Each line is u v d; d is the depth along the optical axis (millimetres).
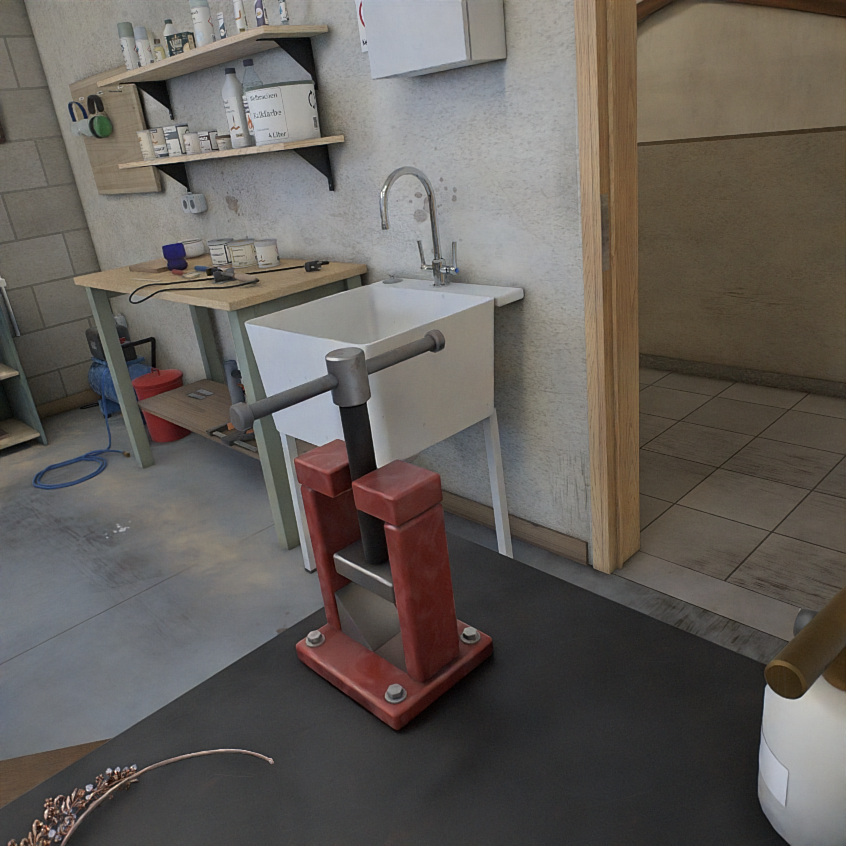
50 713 1942
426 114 2116
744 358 3453
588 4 1646
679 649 628
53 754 1199
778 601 2004
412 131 2178
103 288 2887
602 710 576
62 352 4298
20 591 2531
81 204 4210
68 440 3886
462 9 1727
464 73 1970
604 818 489
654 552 2289
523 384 2210
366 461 578
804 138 2953
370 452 578
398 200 2323
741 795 493
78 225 4221
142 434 3366
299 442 2684
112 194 3863
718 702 569
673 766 520
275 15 2439
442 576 585
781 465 2704
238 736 597
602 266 1857
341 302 2322
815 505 2426
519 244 2037
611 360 1977
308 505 628
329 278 2430
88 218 4214
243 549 2612
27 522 3028
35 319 4162
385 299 2344
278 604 2275
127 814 539
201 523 2832
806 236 3075
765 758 461
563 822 490
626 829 480
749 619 1951
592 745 546
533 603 711
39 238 4094
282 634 714
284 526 2530
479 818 501
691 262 3477
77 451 3716
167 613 2303
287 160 2668
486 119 1970
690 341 3623
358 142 2363
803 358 3257
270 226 2896
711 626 1944
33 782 1149
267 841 504
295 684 646
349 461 582
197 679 1997
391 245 2421
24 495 3287
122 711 1916
